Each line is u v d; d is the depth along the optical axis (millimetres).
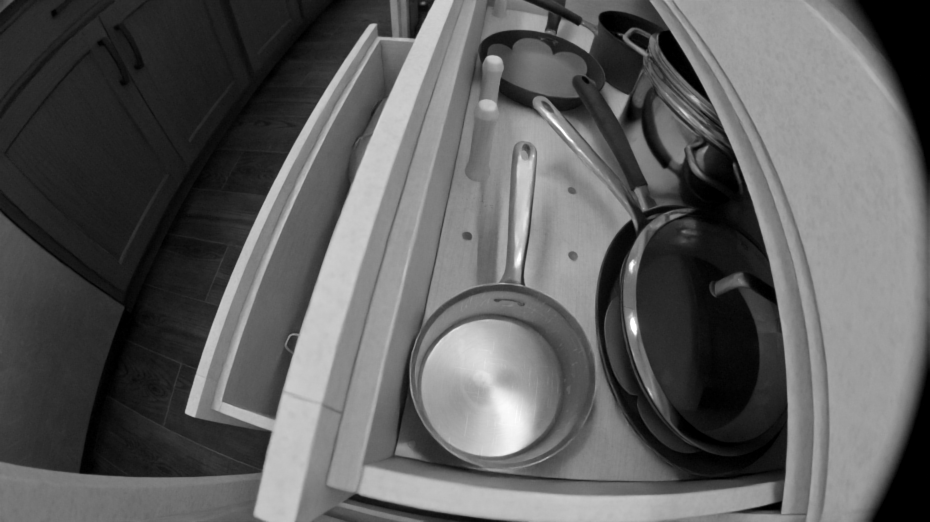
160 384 809
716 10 209
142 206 805
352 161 840
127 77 597
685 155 350
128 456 711
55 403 528
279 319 609
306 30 1554
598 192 447
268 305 561
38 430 461
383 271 210
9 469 82
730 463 255
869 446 62
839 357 100
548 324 331
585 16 650
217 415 462
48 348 519
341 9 1655
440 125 263
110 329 728
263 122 1231
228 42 950
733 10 184
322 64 1391
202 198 1078
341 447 168
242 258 510
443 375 343
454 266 400
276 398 630
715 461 266
